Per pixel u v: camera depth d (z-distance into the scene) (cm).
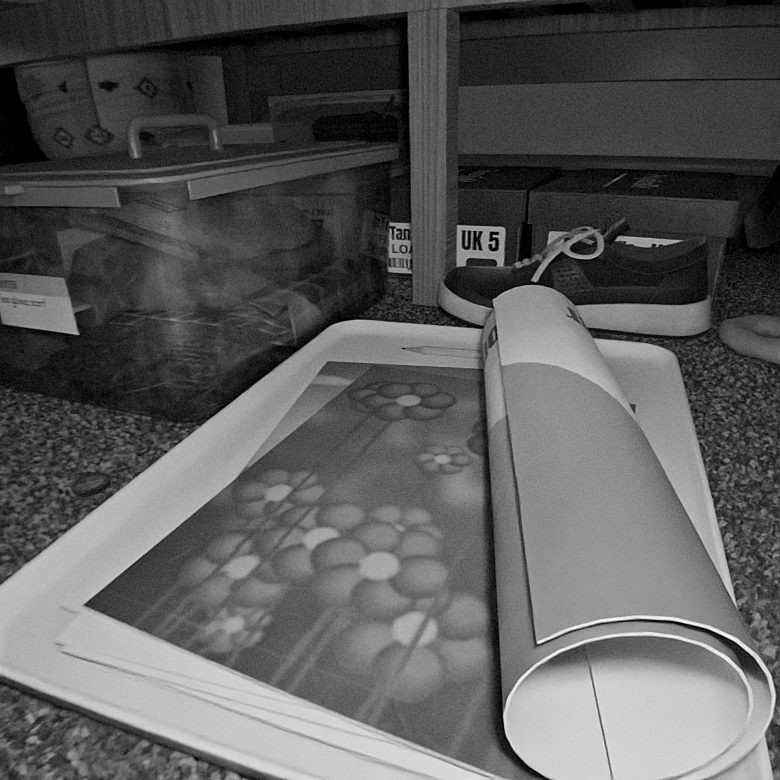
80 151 119.5
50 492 35.6
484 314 58.6
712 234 60.2
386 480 33.1
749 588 26.8
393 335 57.6
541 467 21.0
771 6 88.4
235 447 39.2
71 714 22.0
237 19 63.4
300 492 32.3
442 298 61.3
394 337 57.4
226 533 29.2
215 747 19.0
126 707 21.6
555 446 21.8
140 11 67.7
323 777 19.1
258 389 45.3
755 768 17.9
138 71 115.4
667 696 18.6
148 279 47.9
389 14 57.3
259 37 119.4
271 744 20.3
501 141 121.6
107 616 24.3
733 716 16.0
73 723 21.5
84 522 30.3
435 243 64.1
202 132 88.9
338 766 19.6
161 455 39.4
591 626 14.9
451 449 35.9
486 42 110.2
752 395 45.0
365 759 19.8
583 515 17.9
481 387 43.8
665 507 18.7
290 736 20.6
